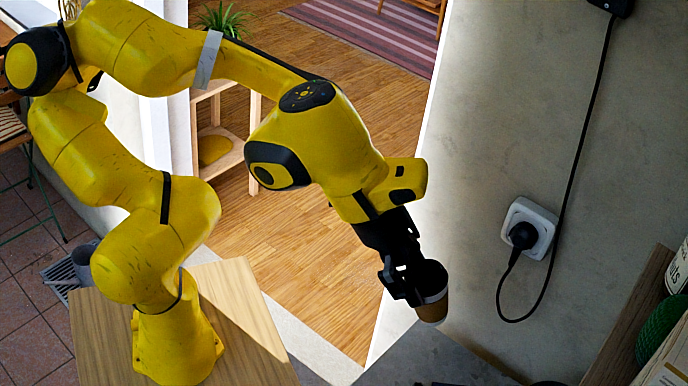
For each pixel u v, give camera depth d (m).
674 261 0.592
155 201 0.869
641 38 0.653
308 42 3.747
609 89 0.717
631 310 0.593
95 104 0.853
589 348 0.928
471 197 0.958
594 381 0.519
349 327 2.116
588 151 0.780
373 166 0.744
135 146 1.840
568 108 0.771
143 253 0.810
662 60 0.647
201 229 0.903
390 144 2.991
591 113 0.751
